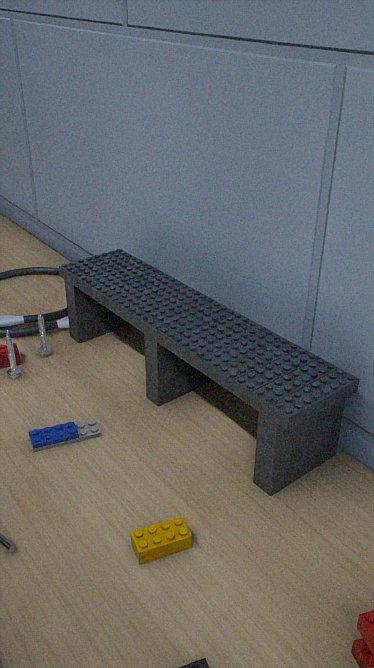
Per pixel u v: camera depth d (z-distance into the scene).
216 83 0.428
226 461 0.419
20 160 0.749
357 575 0.341
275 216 0.420
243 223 0.449
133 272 0.521
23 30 0.640
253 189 0.430
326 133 0.365
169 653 0.301
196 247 0.506
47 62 0.619
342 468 0.414
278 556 0.351
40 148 0.693
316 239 0.396
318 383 0.379
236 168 0.437
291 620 0.317
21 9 0.630
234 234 0.461
